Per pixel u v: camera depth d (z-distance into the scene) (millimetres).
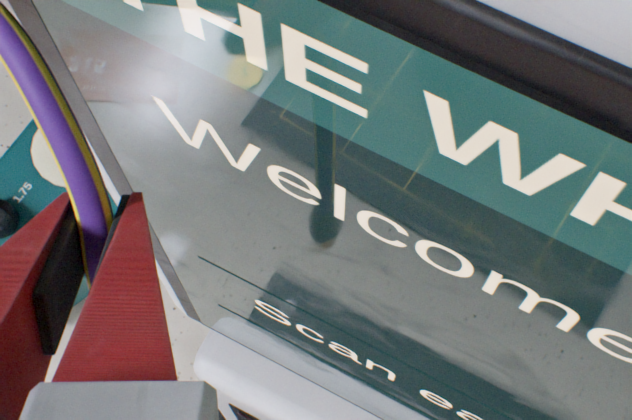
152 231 313
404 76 136
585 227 150
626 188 134
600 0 109
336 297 266
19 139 659
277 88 161
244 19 145
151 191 263
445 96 135
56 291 174
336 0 129
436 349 262
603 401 227
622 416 231
